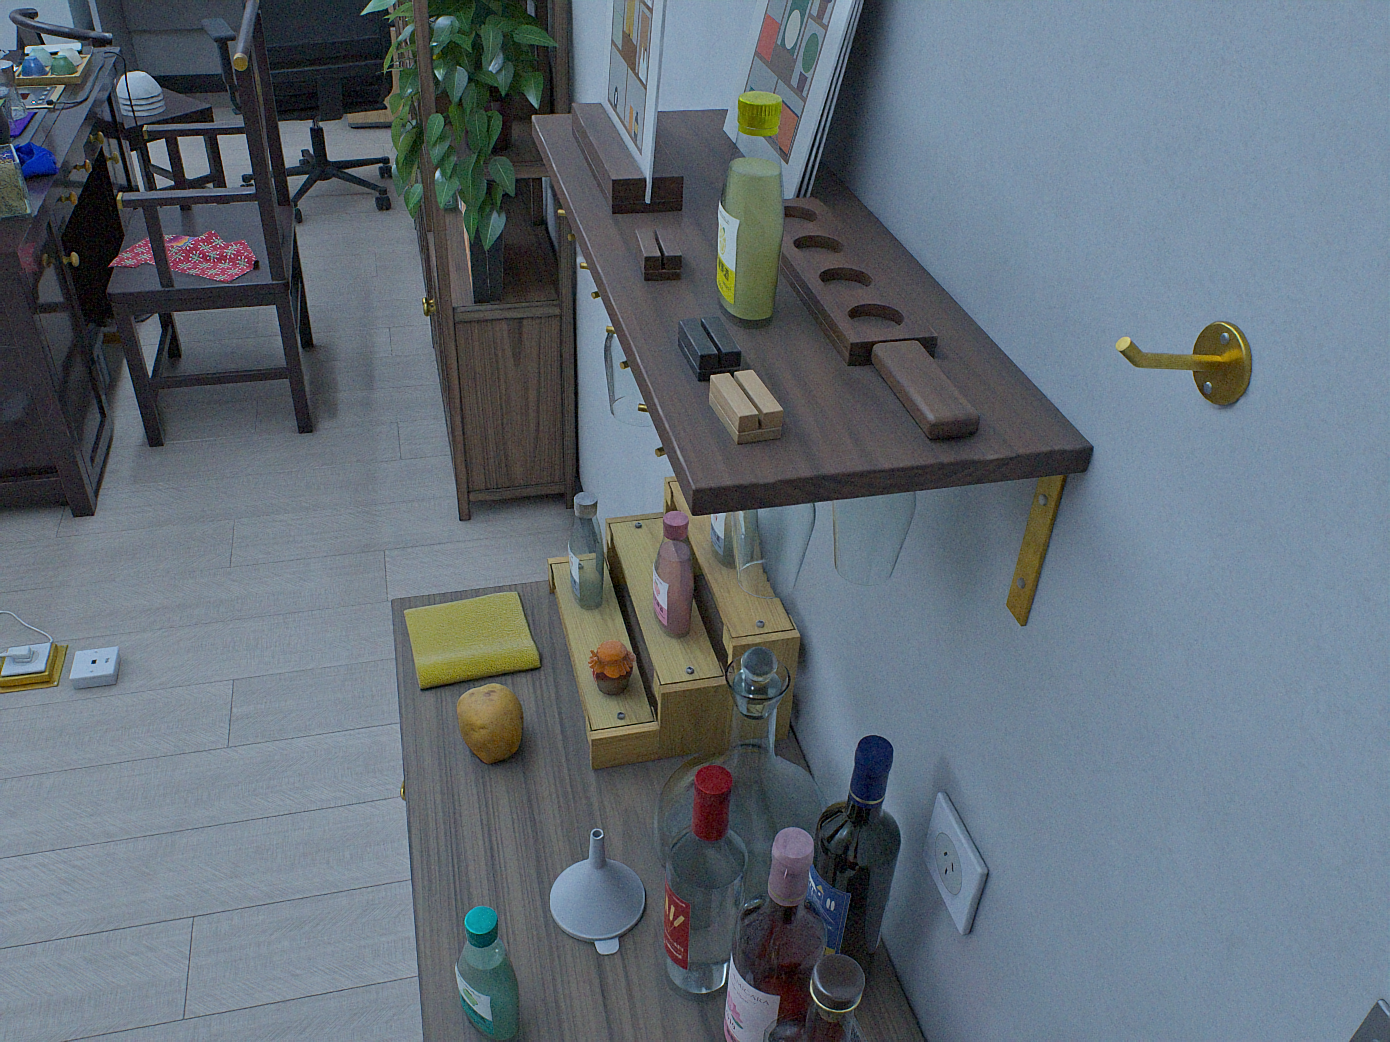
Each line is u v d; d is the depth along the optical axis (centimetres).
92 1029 186.0
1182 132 60.0
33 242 257.9
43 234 279.1
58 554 280.8
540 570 284.4
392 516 299.1
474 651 144.8
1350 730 53.3
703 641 135.0
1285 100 52.9
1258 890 60.8
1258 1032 62.0
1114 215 66.6
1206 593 62.3
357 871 212.6
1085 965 79.0
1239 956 62.9
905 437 70.9
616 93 104.8
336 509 300.4
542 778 131.1
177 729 237.9
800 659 134.1
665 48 163.8
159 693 245.7
